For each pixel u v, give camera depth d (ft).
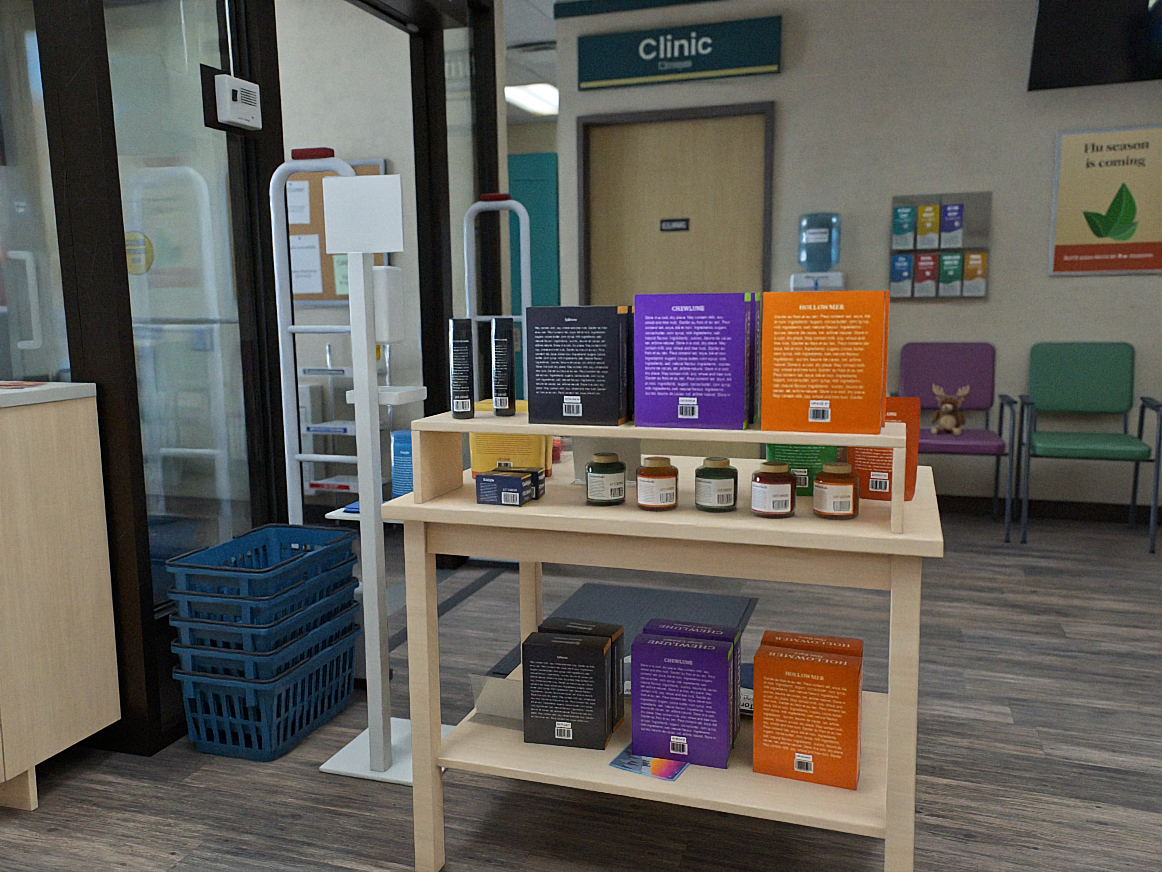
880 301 4.974
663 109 17.017
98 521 7.708
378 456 7.339
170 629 8.182
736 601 11.748
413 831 6.842
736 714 6.368
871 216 16.171
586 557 5.703
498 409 6.033
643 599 11.858
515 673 7.625
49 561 7.290
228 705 7.889
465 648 10.354
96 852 6.688
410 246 14.997
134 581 7.834
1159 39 13.902
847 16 15.879
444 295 12.794
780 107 16.394
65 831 6.961
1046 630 10.755
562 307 5.519
